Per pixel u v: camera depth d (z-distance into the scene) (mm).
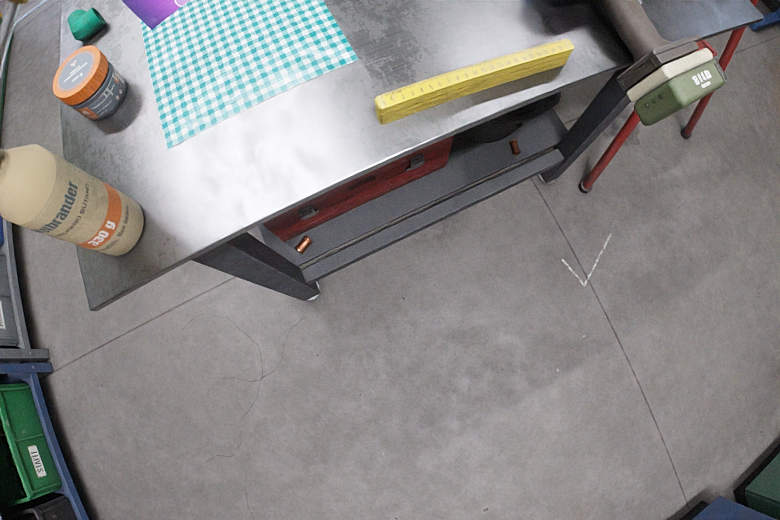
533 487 1064
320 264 1024
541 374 1145
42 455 915
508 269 1220
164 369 1148
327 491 1068
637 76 385
